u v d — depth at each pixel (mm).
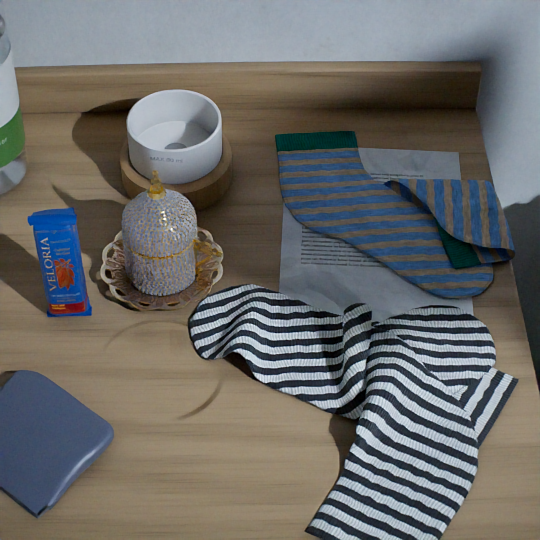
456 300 1041
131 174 1098
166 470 923
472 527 889
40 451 915
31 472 906
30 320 1022
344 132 1183
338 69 1175
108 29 1152
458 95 1200
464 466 921
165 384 978
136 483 914
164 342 1008
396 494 902
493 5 1141
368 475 914
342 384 968
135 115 1105
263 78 1179
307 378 978
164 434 945
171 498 906
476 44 1176
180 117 1138
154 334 1013
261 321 1008
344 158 1157
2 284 1049
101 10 1135
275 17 1147
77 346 1004
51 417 934
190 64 1178
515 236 1378
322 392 970
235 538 883
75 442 919
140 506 901
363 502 899
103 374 985
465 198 1105
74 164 1153
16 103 1078
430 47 1178
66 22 1143
